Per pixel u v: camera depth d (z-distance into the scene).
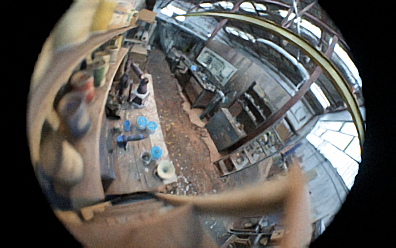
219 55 2.984
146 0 0.796
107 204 0.305
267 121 1.916
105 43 0.431
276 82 1.690
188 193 1.442
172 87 3.349
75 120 0.131
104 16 0.080
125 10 0.174
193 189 1.540
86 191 0.101
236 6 1.918
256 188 0.116
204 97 2.932
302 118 5.961
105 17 0.087
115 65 0.490
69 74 0.137
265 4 1.517
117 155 0.614
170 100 2.831
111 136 0.630
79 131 0.158
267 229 0.604
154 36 6.407
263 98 2.002
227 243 0.704
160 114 2.292
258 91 1.913
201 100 2.998
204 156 2.202
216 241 0.829
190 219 0.161
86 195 0.093
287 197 0.055
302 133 5.299
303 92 1.157
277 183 0.085
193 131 2.540
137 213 0.254
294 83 6.253
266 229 0.619
